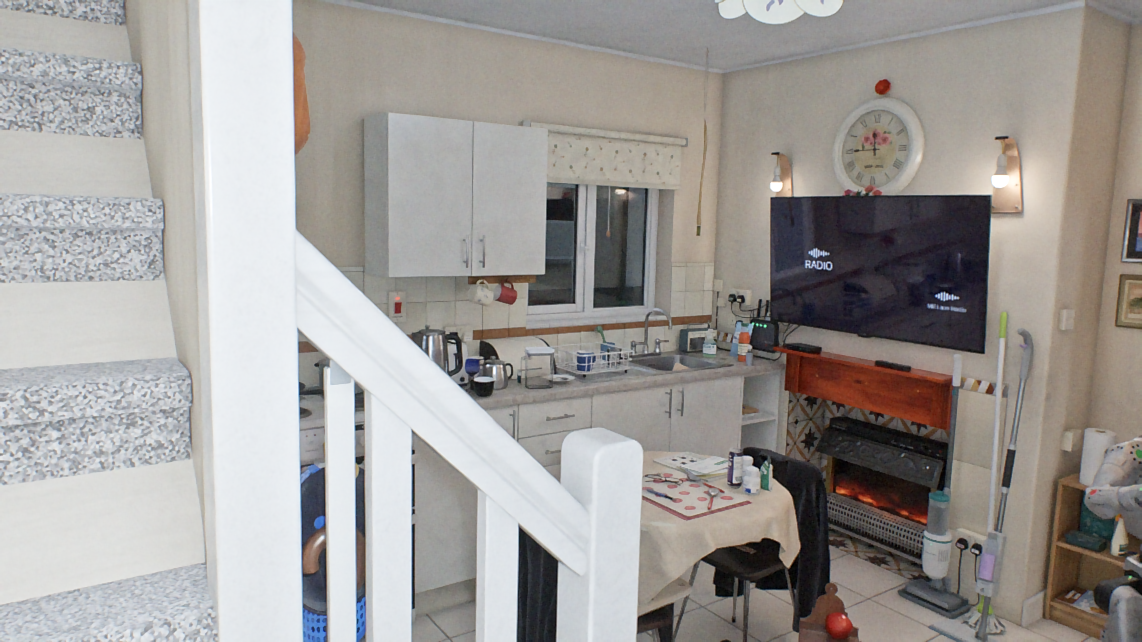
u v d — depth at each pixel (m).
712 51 4.129
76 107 1.058
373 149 3.345
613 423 3.714
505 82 3.815
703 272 4.720
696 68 4.508
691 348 4.581
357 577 0.864
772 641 3.172
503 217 3.556
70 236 0.926
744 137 4.521
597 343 4.166
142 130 1.115
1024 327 3.280
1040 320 3.226
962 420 3.515
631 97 4.265
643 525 2.395
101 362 0.887
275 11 0.671
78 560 0.762
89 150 1.056
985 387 3.422
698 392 4.016
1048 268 3.191
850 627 2.649
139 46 1.097
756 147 4.449
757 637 3.199
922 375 3.523
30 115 1.031
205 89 0.647
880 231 3.679
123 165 1.066
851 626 2.654
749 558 2.917
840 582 3.714
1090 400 3.492
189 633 0.701
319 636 0.896
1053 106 3.146
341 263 3.455
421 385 0.816
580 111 4.085
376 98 3.458
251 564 0.714
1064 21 3.097
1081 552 3.282
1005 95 3.299
